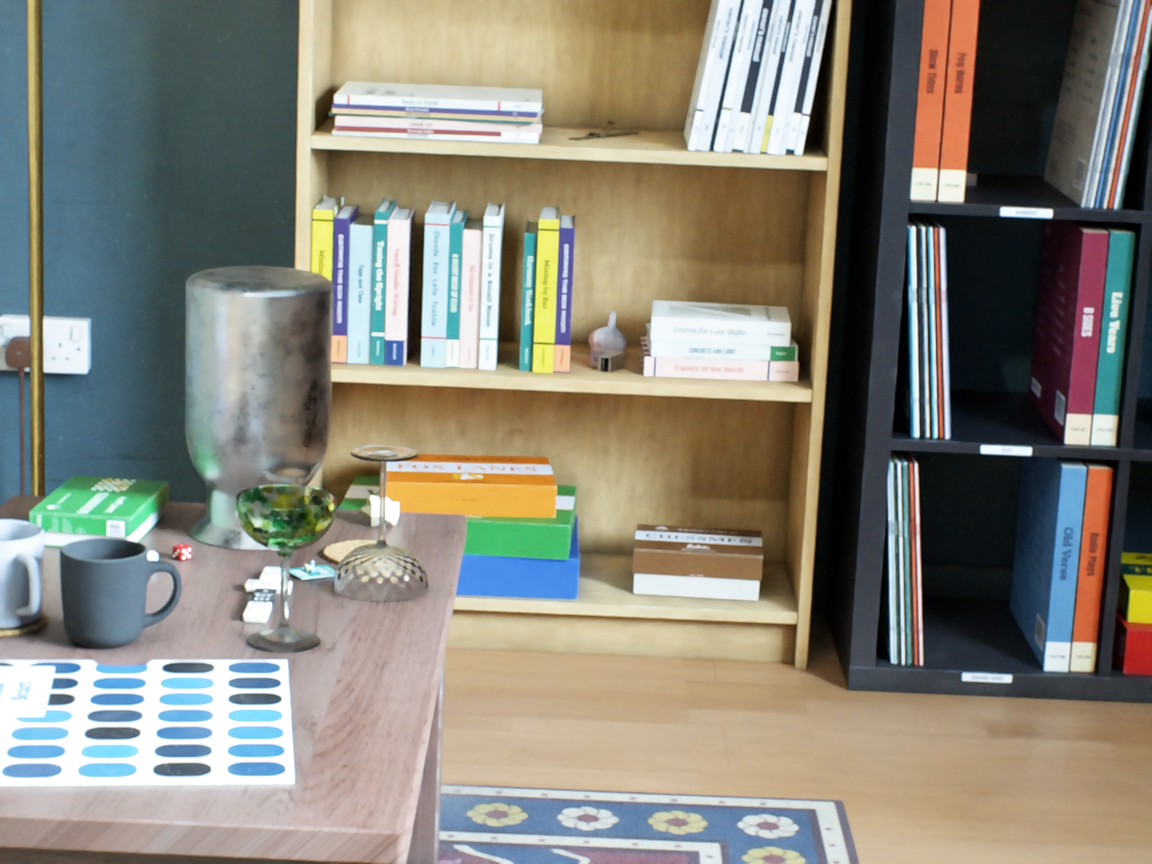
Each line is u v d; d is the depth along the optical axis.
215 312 2.728
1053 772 3.425
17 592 2.452
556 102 3.916
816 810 3.235
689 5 3.879
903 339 3.708
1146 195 3.559
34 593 2.424
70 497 2.823
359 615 2.568
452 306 3.752
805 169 3.935
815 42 3.629
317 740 2.203
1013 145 3.950
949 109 3.550
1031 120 3.941
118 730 2.194
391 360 3.766
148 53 3.932
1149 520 4.088
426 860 2.996
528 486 3.813
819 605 4.112
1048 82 3.927
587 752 3.425
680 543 3.880
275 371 2.737
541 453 4.045
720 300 3.985
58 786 2.071
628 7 3.881
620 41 3.893
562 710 3.589
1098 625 3.746
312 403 2.775
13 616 2.455
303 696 2.316
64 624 2.434
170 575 2.679
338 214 3.769
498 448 4.044
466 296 3.752
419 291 3.987
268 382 2.738
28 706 2.244
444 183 3.947
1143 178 3.576
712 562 3.836
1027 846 3.160
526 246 3.729
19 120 3.958
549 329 3.750
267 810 2.039
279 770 2.115
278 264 4.007
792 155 3.658
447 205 3.834
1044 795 3.338
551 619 3.835
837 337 4.024
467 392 4.024
